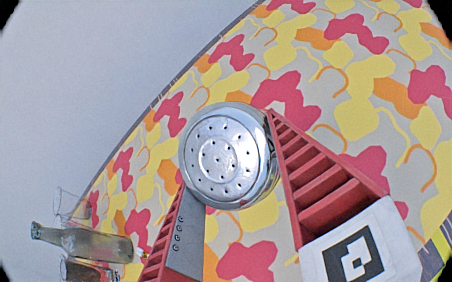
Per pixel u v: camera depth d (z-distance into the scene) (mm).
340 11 364
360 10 336
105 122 779
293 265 272
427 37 232
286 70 393
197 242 126
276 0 484
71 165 811
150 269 105
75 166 825
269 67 418
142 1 559
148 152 538
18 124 565
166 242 113
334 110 316
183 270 105
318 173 76
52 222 942
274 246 298
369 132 273
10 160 614
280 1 474
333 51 348
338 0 375
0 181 621
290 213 67
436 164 195
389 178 237
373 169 255
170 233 117
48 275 1242
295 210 67
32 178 729
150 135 558
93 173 898
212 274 333
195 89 519
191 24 689
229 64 485
